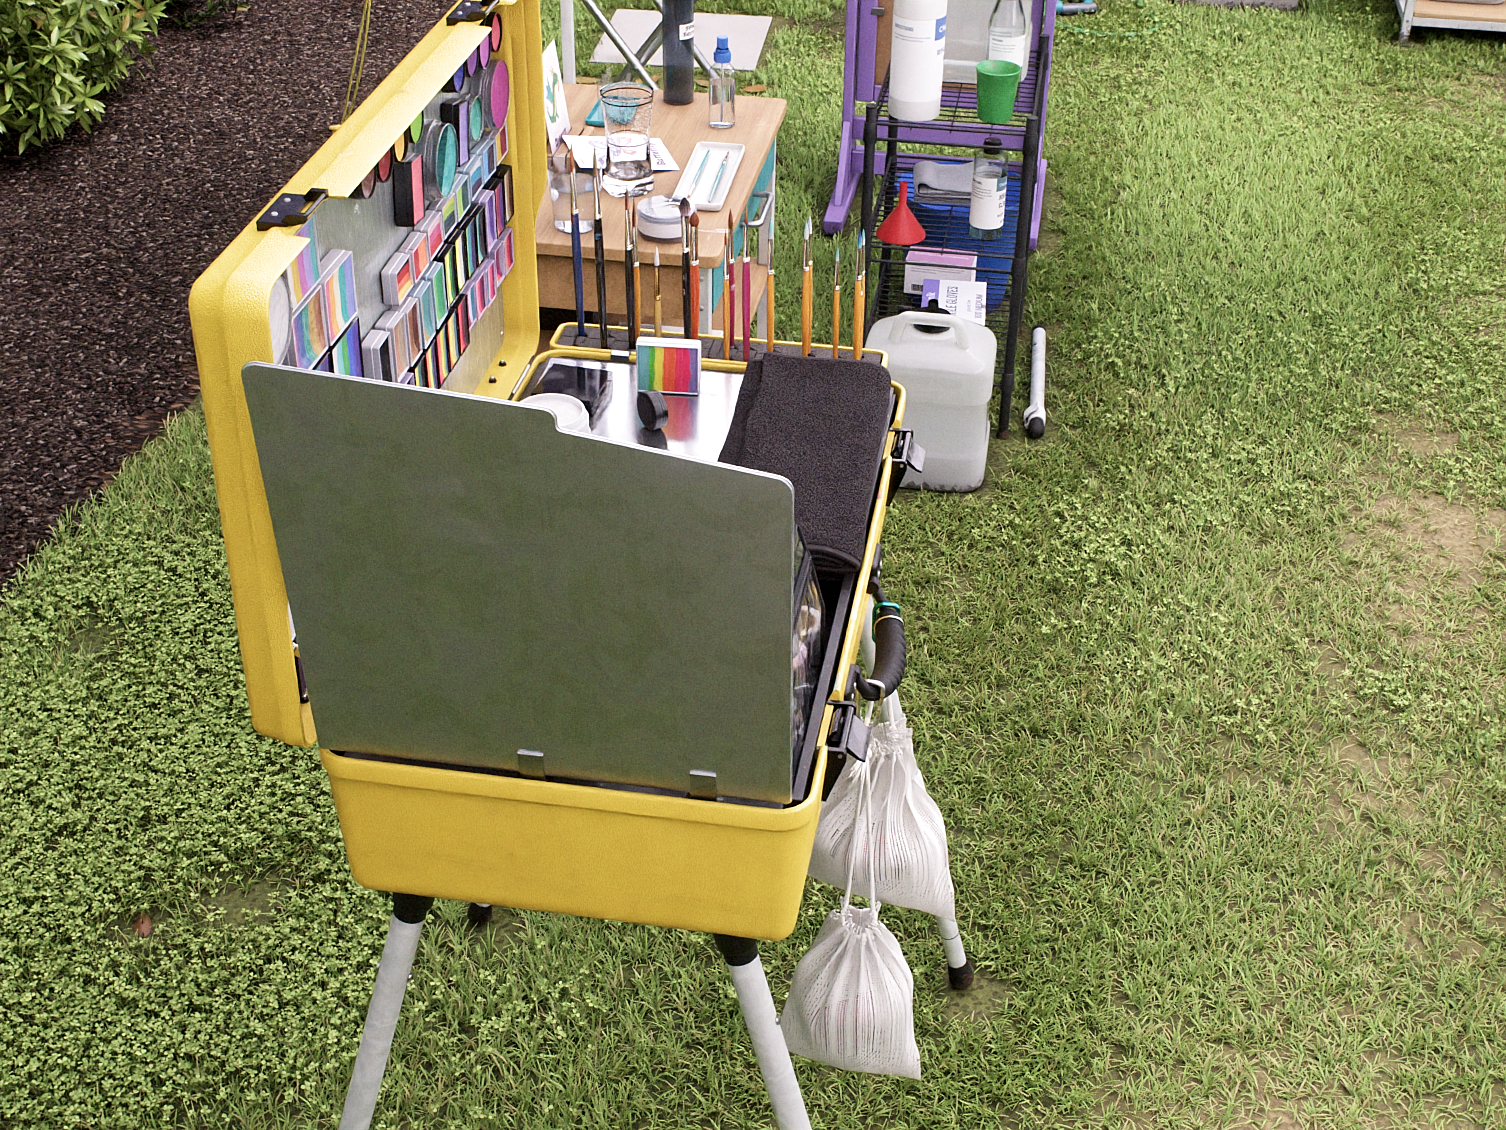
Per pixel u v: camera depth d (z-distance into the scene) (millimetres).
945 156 4601
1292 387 3942
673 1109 2393
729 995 2530
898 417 2062
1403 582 3364
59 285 4236
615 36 4392
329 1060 2423
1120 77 5388
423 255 1824
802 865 1593
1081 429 3789
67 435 3705
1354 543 3467
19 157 4819
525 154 2065
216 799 2824
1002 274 4148
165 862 2716
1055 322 4166
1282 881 2744
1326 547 3455
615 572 1419
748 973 1664
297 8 5782
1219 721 3008
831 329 4085
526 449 1360
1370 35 5717
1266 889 2730
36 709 2978
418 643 1498
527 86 2027
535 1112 2386
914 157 3951
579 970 2568
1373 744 2985
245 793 2838
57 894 2654
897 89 3473
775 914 1610
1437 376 3979
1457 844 2813
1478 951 2635
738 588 1409
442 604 1468
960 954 2530
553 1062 2437
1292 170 4857
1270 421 3826
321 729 1578
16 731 2938
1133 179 4816
